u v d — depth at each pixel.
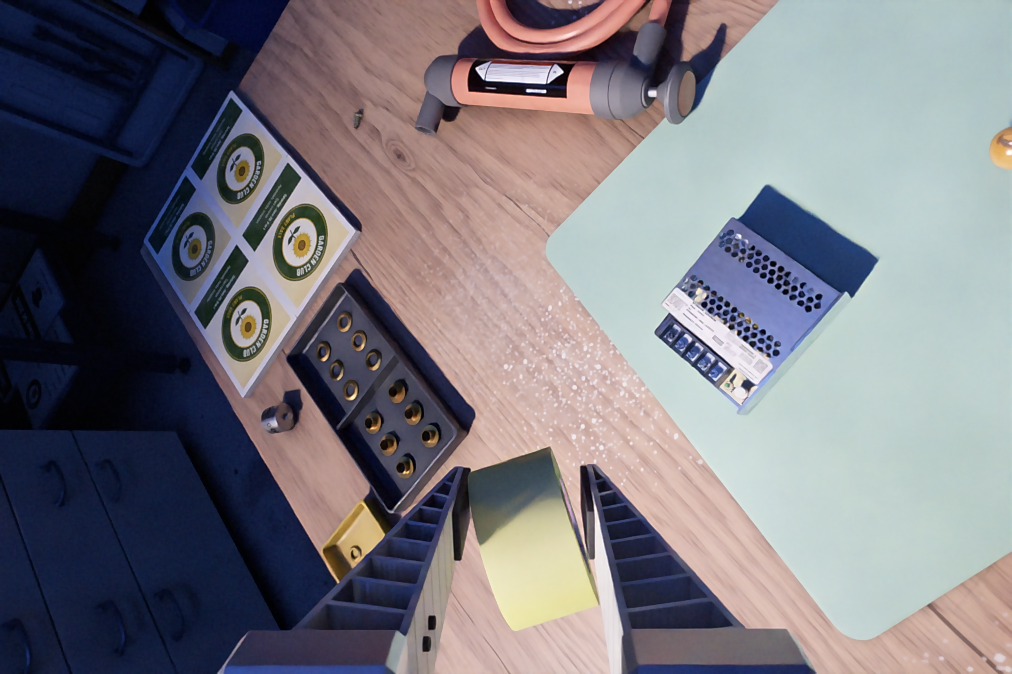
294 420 0.695
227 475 2.062
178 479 1.949
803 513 0.447
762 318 0.444
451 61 0.592
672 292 0.477
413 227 0.647
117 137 2.366
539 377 0.561
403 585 0.137
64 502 1.657
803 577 0.442
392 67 0.686
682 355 0.481
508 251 0.590
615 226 0.538
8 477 1.612
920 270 0.429
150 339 2.342
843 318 0.448
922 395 0.421
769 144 0.485
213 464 2.101
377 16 0.705
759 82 0.494
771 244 0.447
